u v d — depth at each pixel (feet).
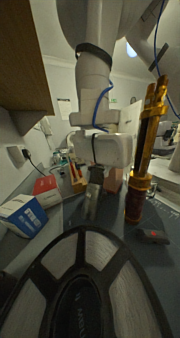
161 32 5.213
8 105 1.315
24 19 0.432
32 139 2.387
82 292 0.430
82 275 0.395
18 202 0.640
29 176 1.500
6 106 1.340
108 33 0.358
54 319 0.286
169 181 1.212
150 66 0.910
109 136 0.464
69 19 0.372
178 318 0.347
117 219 0.778
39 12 3.863
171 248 0.551
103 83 0.437
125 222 0.744
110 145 0.525
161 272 0.463
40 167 2.224
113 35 0.380
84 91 0.433
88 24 0.323
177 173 1.371
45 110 1.694
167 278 0.443
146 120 0.387
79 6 0.333
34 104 1.381
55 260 0.422
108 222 0.761
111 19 0.341
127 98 9.780
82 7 0.332
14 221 0.555
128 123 9.522
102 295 0.308
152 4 0.650
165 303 0.380
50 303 0.306
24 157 1.344
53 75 6.523
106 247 0.447
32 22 0.446
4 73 0.735
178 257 0.510
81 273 0.364
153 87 0.335
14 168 1.228
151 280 0.442
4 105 1.301
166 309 0.367
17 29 0.466
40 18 4.052
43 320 0.276
